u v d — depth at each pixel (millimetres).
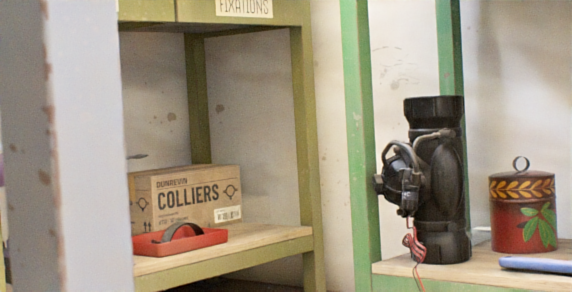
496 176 1707
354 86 1676
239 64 2450
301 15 2143
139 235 2015
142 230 2147
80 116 388
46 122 379
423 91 2079
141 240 2018
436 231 1631
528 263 1506
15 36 389
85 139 389
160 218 2132
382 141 2163
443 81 1940
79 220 387
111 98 400
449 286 1574
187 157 2515
